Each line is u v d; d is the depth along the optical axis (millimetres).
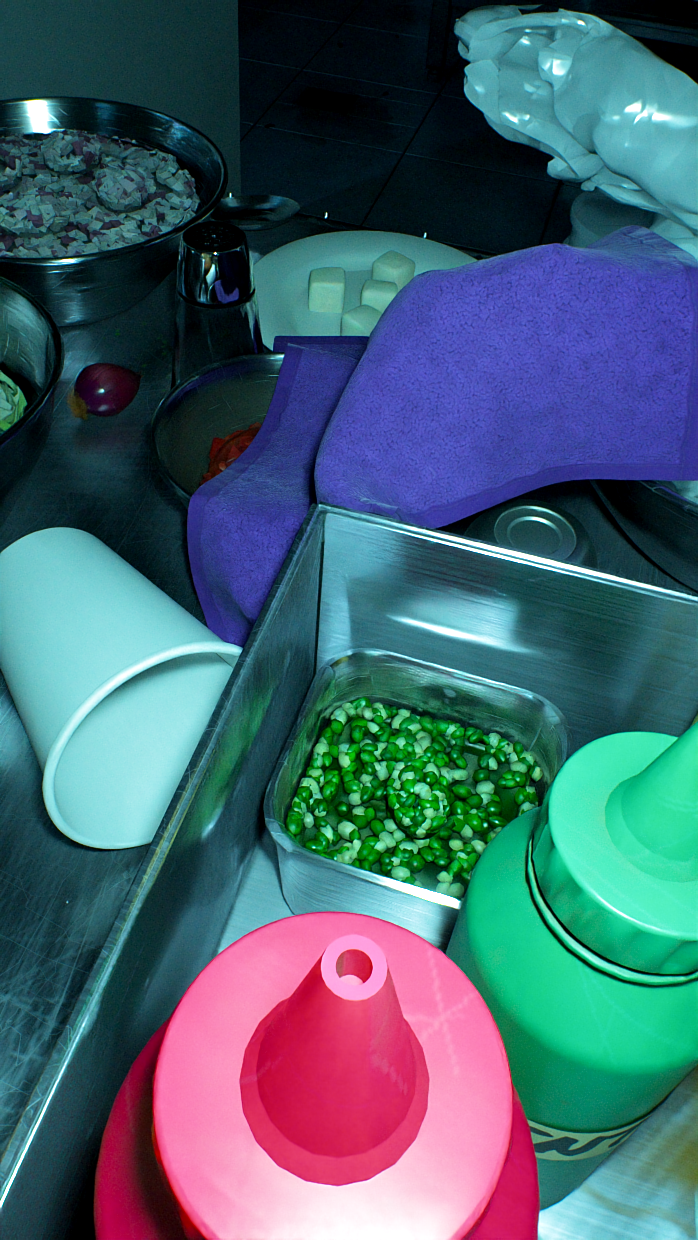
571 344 347
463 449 363
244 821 343
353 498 342
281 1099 111
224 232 481
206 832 291
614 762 197
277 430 474
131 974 250
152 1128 118
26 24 831
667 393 356
